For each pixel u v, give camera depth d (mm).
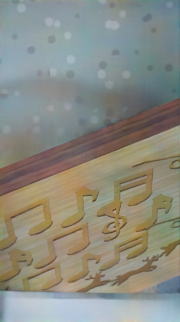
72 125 160
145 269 125
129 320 81
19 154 160
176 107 94
